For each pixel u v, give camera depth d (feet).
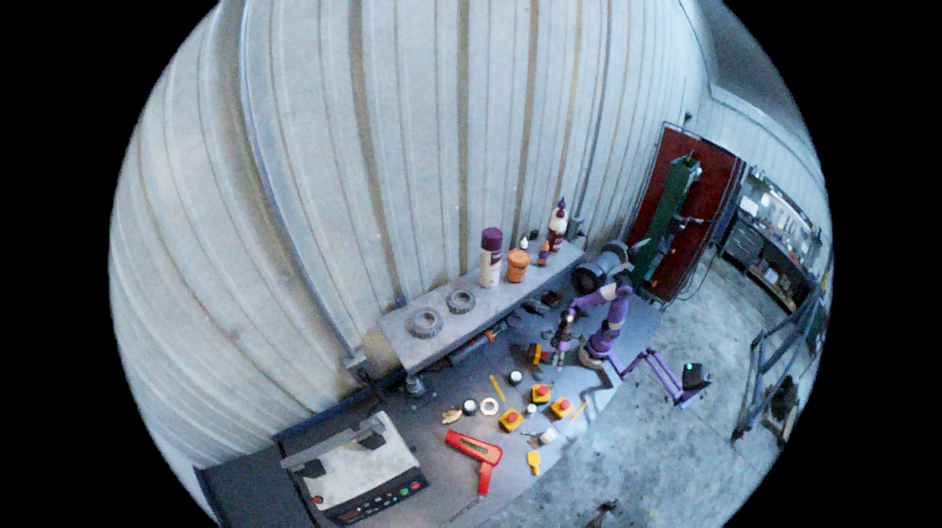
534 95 2.159
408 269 2.472
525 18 1.612
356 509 1.621
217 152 0.907
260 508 1.307
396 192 1.944
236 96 0.790
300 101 1.124
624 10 2.098
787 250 6.270
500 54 1.744
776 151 5.488
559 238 2.992
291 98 1.075
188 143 0.715
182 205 0.850
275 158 1.212
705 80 8.425
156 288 0.816
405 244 2.286
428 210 2.248
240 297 1.429
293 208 1.463
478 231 2.841
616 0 1.902
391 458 2.095
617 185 4.835
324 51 1.014
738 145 7.972
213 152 0.882
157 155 0.530
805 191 3.995
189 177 0.824
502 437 2.598
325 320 2.038
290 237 1.443
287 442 2.233
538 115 2.428
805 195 4.094
